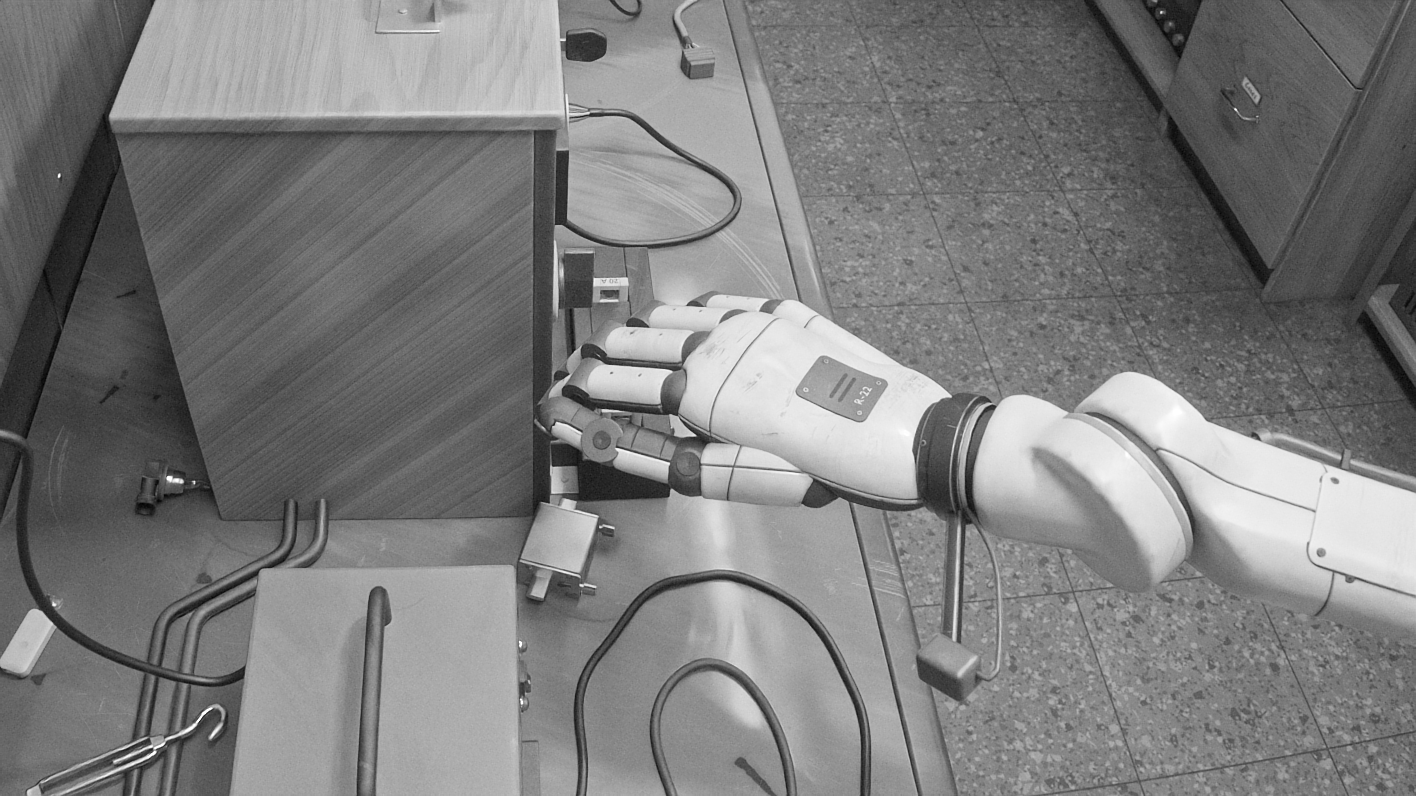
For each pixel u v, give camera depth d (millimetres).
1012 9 3052
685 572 845
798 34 2910
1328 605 500
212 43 684
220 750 721
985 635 1707
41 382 938
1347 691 1627
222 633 785
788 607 826
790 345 662
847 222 2400
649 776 727
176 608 786
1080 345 2166
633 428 661
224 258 700
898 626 816
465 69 677
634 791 719
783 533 874
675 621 814
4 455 857
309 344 748
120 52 1101
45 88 912
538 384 787
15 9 852
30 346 919
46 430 904
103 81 1052
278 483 832
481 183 680
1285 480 521
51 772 697
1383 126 2010
